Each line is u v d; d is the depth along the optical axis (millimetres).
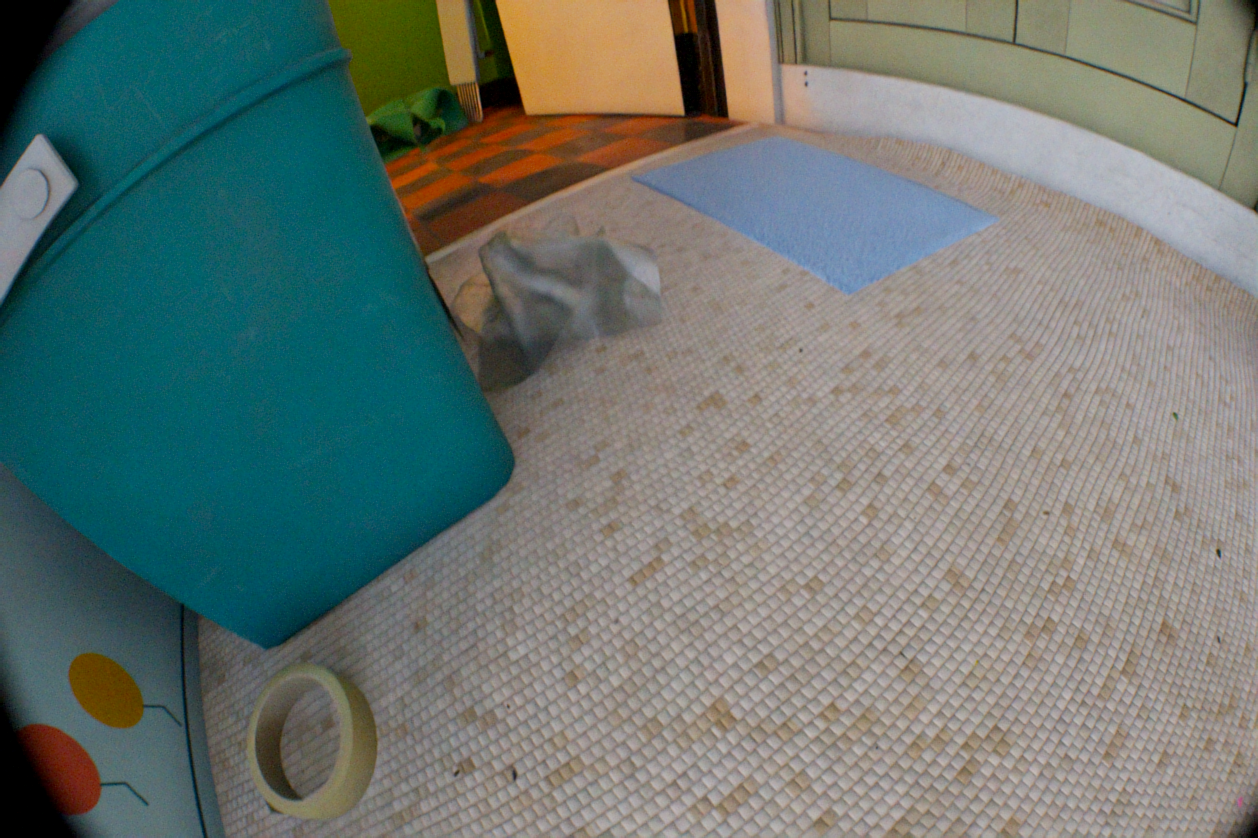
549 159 866
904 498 262
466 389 261
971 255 428
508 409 368
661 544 269
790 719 193
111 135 77
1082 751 140
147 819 102
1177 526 195
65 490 109
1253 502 179
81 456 113
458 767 192
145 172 93
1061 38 356
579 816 173
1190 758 108
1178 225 347
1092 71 350
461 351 263
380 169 177
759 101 806
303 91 124
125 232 99
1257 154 210
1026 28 386
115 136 78
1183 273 350
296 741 198
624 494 297
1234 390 244
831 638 216
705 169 667
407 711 214
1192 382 264
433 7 1355
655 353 386
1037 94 435
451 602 260
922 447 283
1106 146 383
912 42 535
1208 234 313
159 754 143
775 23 676
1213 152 265
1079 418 271
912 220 485
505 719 209
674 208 582
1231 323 298
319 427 202
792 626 224
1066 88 395
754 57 743
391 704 217
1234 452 209
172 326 130
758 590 241
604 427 339
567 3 900
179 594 177
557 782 185
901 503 260
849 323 377
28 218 57
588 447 328
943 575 225
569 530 285
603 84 1023
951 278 403
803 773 174
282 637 240
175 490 157
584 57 997
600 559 268
